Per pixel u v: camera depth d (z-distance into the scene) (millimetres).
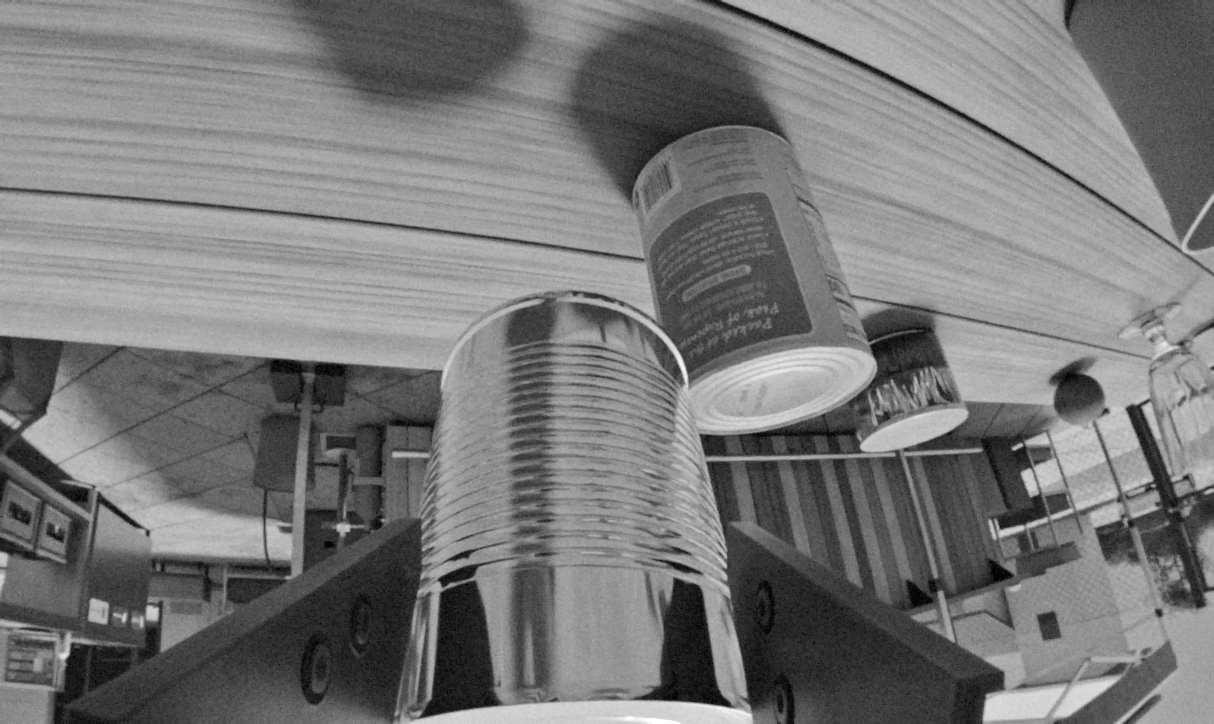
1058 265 358
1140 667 3076
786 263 196
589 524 106
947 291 373
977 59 202
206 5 148
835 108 224
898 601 2973
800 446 3211
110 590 2994
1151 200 296
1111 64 163
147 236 230
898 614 53
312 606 58
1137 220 323
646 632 90
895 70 207
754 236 202
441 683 86
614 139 229
